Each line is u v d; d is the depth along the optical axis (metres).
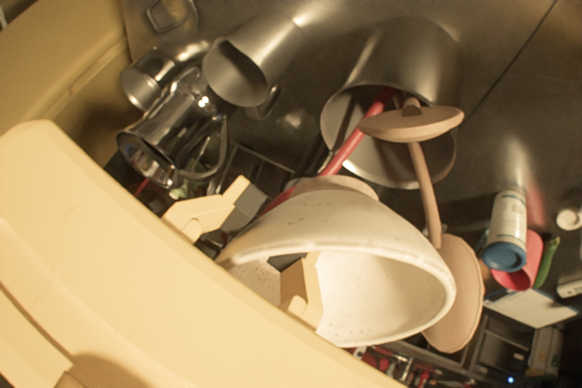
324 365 0.101
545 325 0.817
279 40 0.366
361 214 0.130
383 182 0.340
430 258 0.120
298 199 0.157
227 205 0.127
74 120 0.963
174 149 0.435
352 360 0.108
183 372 0.079
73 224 0.083
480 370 1.734
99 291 0.078
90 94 0.979
